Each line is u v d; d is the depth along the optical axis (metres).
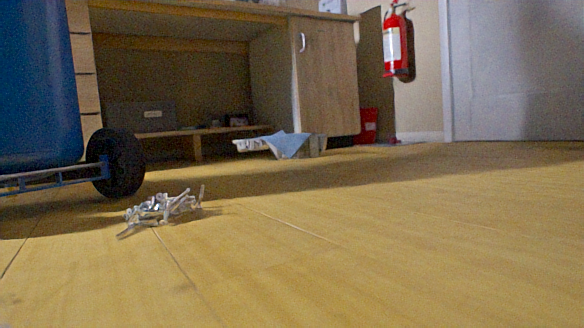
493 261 0.374
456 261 0.381
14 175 0.765
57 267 0.455
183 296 0.346
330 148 2.260
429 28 2.142
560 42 1.576
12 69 0.767
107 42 2.083
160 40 2.234
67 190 1.215
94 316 0.319
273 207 0.713
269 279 0.371
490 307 0.285
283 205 0.725
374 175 1.033
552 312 0.273
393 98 2.458
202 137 2.455
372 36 2.563
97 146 0.993
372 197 0.735
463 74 1.987
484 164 1.085
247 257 0.443
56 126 0.844
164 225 0.633
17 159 0.774
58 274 0.430
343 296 0.322
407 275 0.355
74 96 0.923
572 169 0.885
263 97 2.425
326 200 0.742
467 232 0.472
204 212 0.715
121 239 0.564
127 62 2.196
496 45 1.816
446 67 2.059
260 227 0.575
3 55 0.756
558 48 1.585
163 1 1.666
